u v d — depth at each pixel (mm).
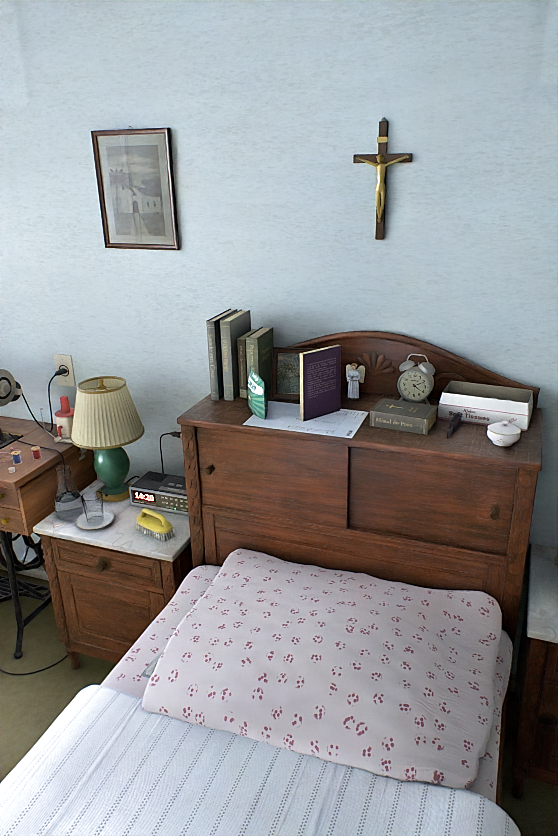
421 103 1666
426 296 1836
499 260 1734
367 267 1865
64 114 2028
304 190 1850
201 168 1934
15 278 2324
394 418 1700
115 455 2204
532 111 1587
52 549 2130
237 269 2009
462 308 1813
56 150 2083
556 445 1857
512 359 1814
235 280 2025
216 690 1418
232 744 1362
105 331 2268
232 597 1663
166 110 1909
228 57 1793
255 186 1896
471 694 1395
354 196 1807
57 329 2339
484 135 1642
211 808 1230
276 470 1791
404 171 1738
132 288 2167
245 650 1486
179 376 2226
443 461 1624
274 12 1711
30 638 2497
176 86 1873
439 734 1311
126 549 1988
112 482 2232
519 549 1607
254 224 1938
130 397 2177
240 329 1931
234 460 1828
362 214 1817
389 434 1682
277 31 1725
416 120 1684
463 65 1603
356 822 1198
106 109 1973
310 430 1718
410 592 1668
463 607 1627
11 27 1987
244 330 1960
